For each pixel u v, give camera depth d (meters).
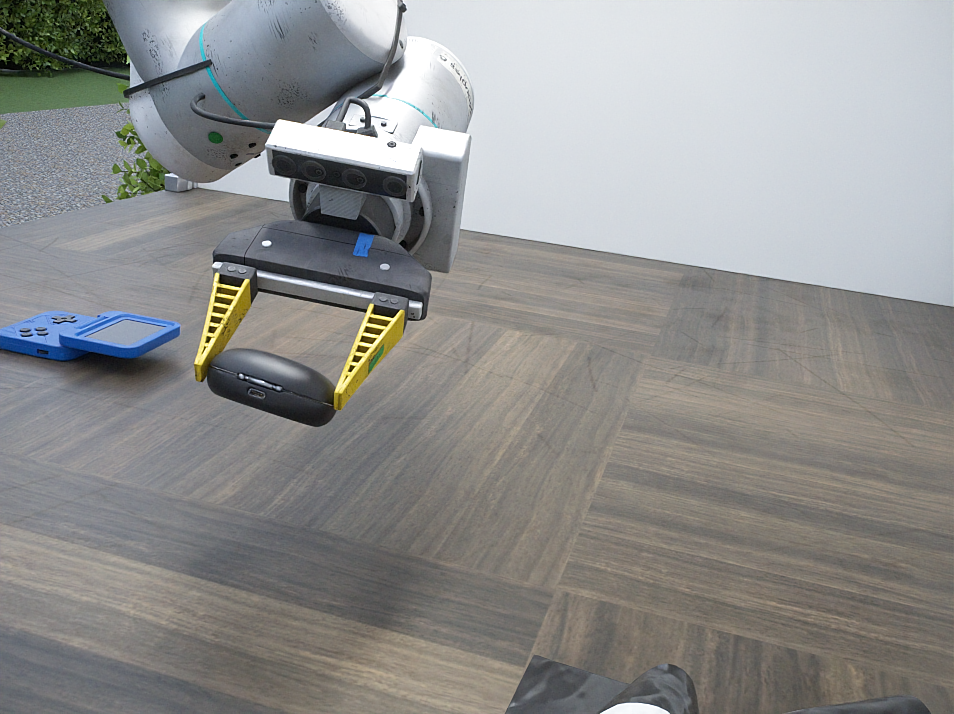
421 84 0.680
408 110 0.648
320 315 1.050
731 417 0.878
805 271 1.401
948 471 0.807
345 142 0.556
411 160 0.551
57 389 0.796
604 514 0.679
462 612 0.552
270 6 0.645
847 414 0.913
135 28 0.693
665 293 1.278
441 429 0.792
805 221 1.380
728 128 1.374
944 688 0.527
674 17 1.352
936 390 1.004
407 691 0.484
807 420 0.888
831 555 0.654
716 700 0.499
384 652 0.511
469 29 1.442
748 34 1.330
